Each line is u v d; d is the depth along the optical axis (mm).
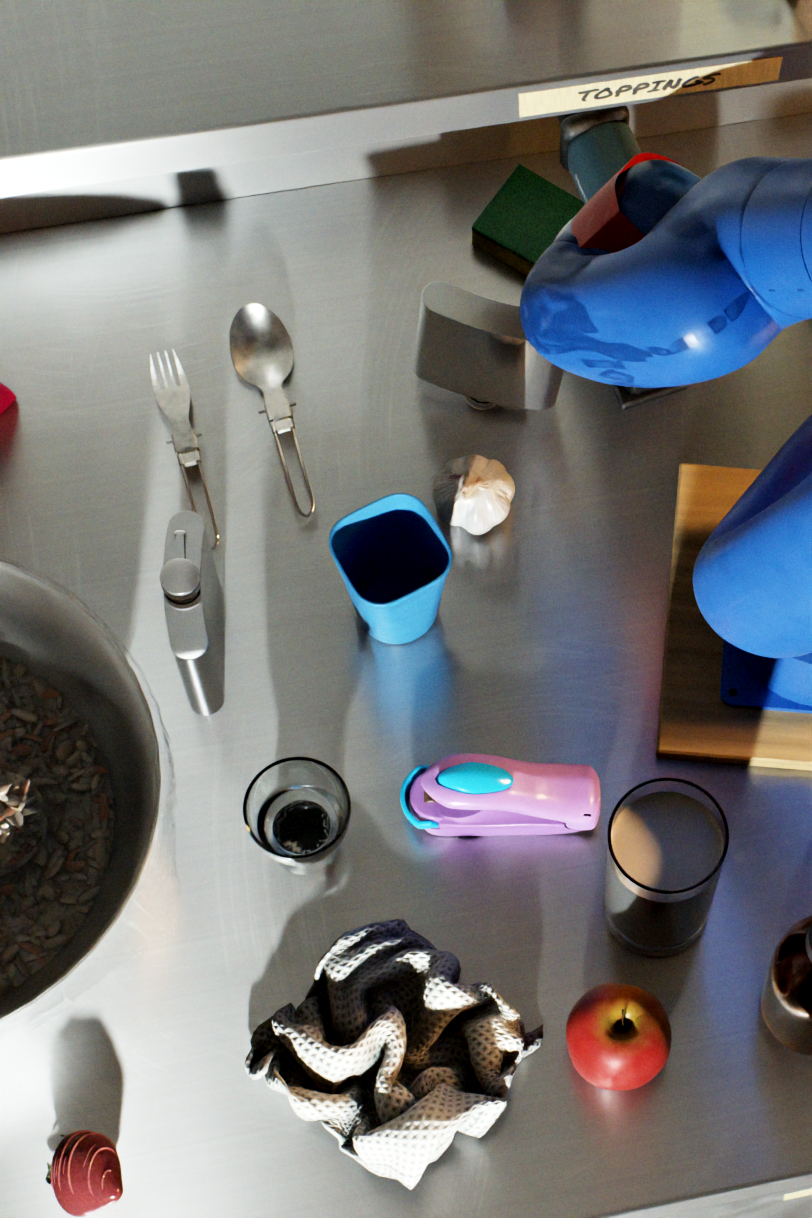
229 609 1797
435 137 1890
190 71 1410
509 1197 1681
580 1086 1709
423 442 1851
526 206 1894
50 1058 1686
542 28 1438
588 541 1836
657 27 1444
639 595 1826
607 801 1775
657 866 1630
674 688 1791
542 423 1864
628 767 1784
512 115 1448
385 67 1421
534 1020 1721
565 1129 1699
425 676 1793
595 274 1452
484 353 1786
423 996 1702
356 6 1433
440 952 1704
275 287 1881
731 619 1509
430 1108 1636
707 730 1783
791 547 1392
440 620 1808
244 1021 1704
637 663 1809
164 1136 1675
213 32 1420
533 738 1785
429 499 1837
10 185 1404
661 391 1871
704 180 1455
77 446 1828
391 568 1805
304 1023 1687
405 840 1754
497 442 1856
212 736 1766
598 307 1449
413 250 1901
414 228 1907
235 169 1871
